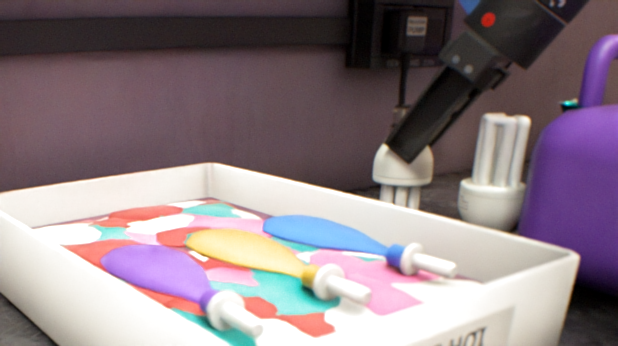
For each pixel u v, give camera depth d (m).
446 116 0.420
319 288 0.294
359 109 0.653
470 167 0.782
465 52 0.378
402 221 0.367
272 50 0.574
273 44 0.556
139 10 0.498
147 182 0.492
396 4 0.583
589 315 0.366
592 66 0.354
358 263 0.345
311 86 0.611
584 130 0.350
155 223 0.433
